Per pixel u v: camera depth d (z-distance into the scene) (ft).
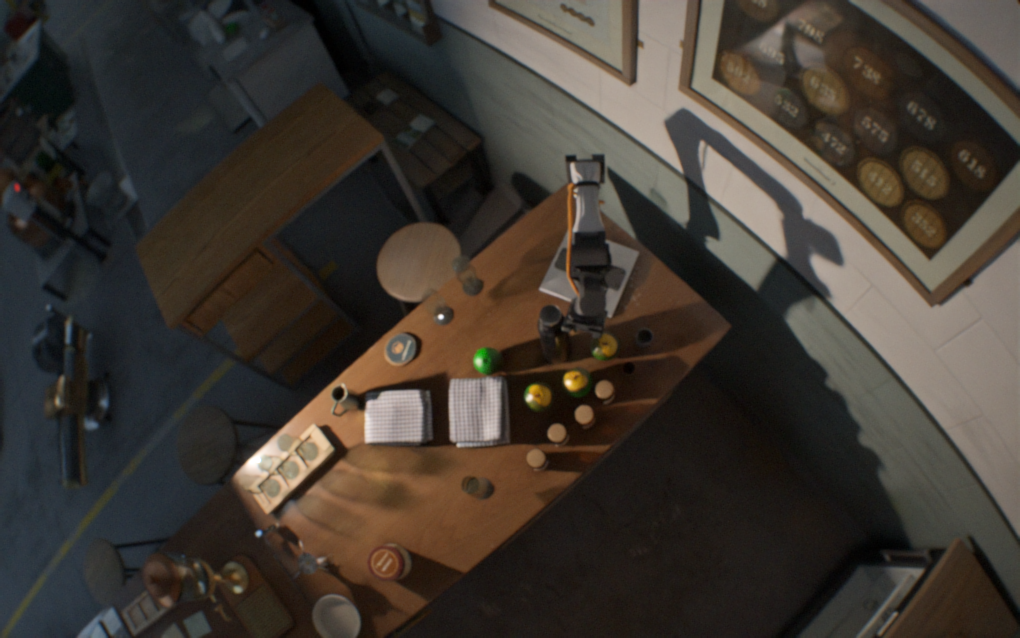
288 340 8.180
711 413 7.708
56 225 9.055
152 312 9.911
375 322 8.982
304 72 8.722
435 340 5.323
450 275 6.526
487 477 4.831
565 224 5.520
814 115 2.869
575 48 4.409
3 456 9.599
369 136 6.175
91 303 10.401
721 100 3.529
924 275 2.884
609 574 7.197
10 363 10.501
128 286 10.295
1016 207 1.832
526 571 7.386
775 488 7.186
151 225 10.753
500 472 4.828
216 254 5.998
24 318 10.879
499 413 4.750
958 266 2.532
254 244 5.988
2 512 9.083
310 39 8.245
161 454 8.834
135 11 15.682
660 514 7.364
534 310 5.271
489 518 4.709
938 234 2.551
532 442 4.874
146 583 3.607
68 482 7.599
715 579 6.916
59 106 13.625
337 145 6.215
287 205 6.035
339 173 6.155
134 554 8.260
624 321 5.104
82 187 12.007
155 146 11.742
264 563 4.835
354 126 6.277
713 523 7.191
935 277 2.792
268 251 6.236
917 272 2.934
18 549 8.674
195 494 8.479
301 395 8.768
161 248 6.227
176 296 5.914
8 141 9.394
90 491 8.836
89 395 9.049
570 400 4.944
